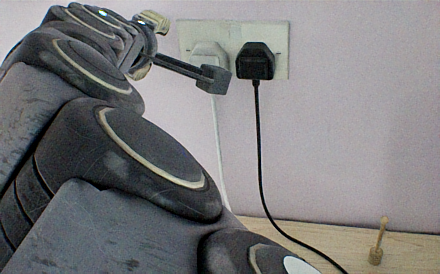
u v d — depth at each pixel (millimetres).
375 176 725
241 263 93
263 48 584
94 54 169
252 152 744
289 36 595
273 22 579
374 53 586
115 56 247
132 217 96
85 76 149
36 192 108
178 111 718
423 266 717
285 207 817
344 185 752
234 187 808
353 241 764
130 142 112
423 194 730
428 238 755
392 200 752
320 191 772
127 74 489
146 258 91
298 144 713
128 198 100
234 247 98
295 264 102
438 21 541
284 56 605
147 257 91
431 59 575
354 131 675
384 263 728
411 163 693
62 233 100
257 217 851
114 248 94
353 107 647
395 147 679
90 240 97
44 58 145
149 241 93
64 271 98
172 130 747
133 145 111
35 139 122
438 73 586
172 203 106
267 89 657
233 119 706
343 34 577
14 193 115
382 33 566
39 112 122
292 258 105
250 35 595
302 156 728
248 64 589
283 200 805
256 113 658
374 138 676
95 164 103
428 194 728
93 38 221
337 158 716
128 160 105
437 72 585
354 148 696
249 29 589
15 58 153
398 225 789
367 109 645
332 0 551
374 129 665
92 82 148
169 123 739
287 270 96
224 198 777
